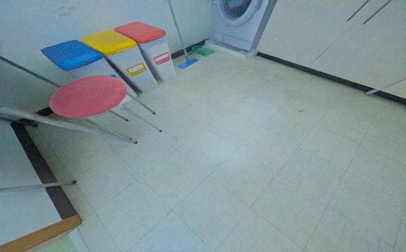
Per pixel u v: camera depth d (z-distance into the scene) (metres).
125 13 0.776
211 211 0.584
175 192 0.629
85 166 0.708
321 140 0.769
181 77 1.123
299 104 0.928
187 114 0.896
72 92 0.433
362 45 0.769
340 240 0.523
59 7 0.601
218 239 0.531
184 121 0.863
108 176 0.676
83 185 0.654
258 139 0.780
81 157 0.736
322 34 0.836
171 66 0.995
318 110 0.895
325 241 0.522
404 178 0.646
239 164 0.699
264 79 1.089
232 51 1.258
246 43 1.167
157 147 0.762
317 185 0.635
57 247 0.526
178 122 0.859
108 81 0.463
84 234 0.547
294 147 0.747
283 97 0.969
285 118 0.862
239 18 1.001
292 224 0.553
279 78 1.092
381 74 0.820
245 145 0.760
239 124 0.842
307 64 1.035
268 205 0.593
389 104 0.913
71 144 0.783
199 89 1.034
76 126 0.429
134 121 0.870
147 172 0.684
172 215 0.579
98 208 0.598
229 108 0.919
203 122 0.856
